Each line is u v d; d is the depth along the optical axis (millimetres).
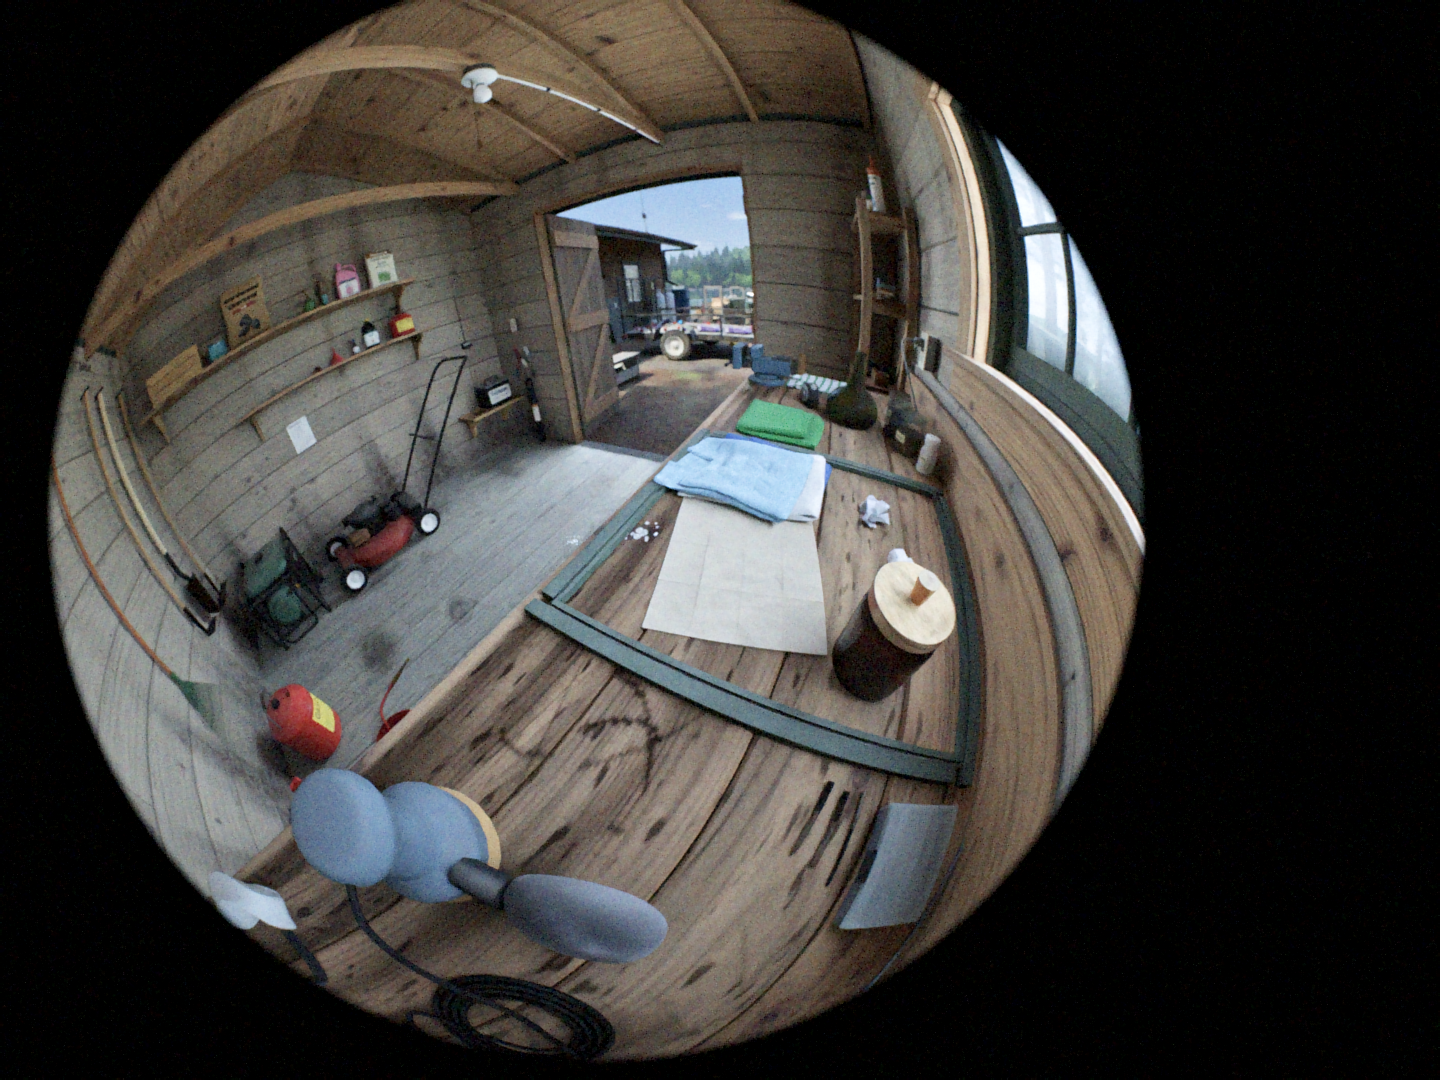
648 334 5242
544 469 2613
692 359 5111
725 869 145
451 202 1759
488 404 2684
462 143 1080
